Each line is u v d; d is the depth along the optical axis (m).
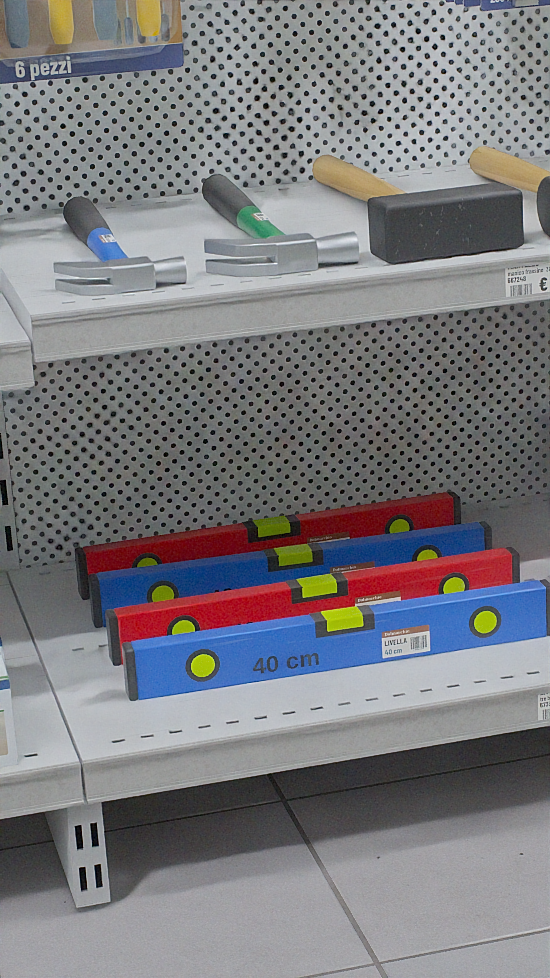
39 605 2.125
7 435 2.214
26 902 1.879
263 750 1.837
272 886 1.882
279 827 1.982
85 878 1.894
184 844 1.961
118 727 1.854
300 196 2.105
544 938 1.778
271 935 1.806
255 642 1.913
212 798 2.043
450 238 1.824
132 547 2.126
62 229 2.024
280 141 2.155
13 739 1.789
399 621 1.941
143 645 1.893
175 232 1.985
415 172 2.185
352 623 1.930
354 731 1.854
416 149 2.194
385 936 1.795
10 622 2.089
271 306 1.778
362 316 1.799
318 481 2.281
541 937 1.780
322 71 2.144
